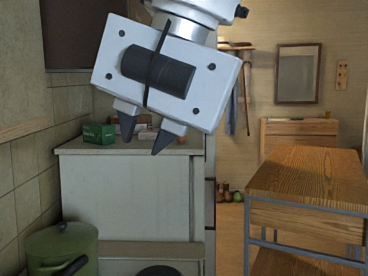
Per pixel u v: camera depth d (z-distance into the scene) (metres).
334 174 1.651
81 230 1.007
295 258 1.820
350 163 1.851
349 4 3.697
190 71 0.272
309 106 3.898
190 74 0.271
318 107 3.893
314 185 1.490
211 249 2.187
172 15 0.273
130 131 0.322
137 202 1.235
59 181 1.336
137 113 0.323
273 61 3.844
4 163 0.965
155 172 1.212
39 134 1.169
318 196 1.357
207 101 0.281
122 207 1.242
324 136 3.683
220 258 2.675
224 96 0.277
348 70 3.806
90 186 1.238
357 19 3.716
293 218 1.431
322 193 1.391
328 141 3.689
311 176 1.620
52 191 1.273
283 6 3.744
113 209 1.246
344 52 3.778
